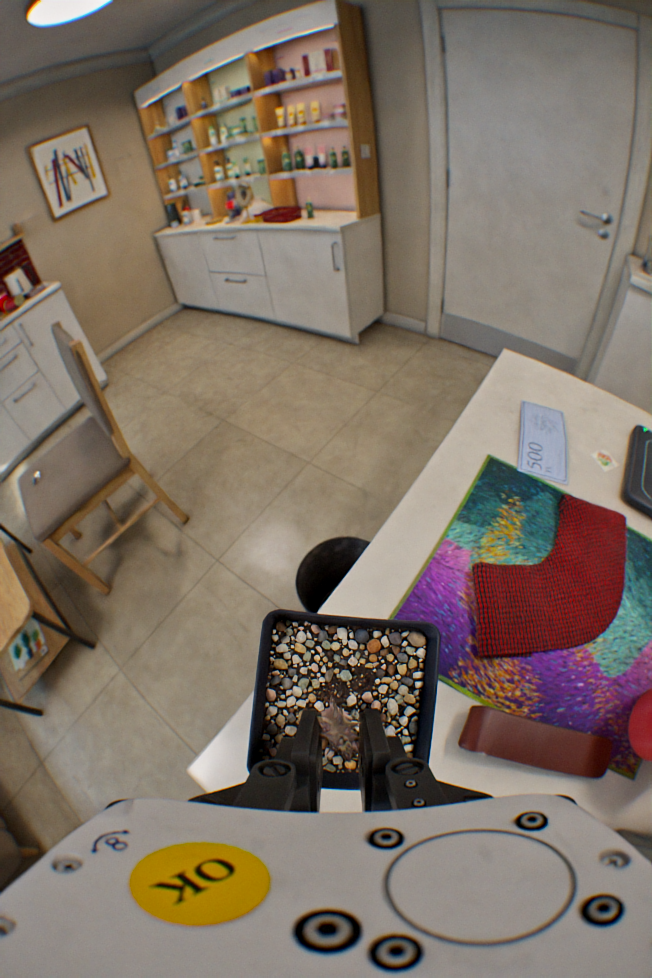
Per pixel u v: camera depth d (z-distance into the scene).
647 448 0.411
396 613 0.352
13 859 0.538
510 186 1.226
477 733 0.254
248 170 1.852
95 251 2.106
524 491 0.416
